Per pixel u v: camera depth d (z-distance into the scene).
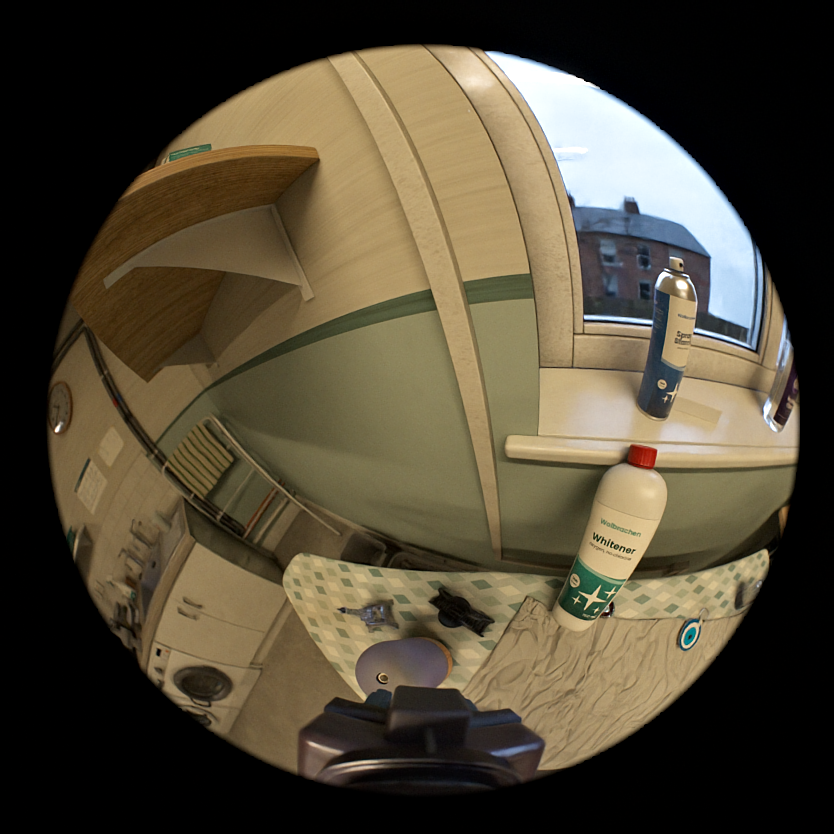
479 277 0.161
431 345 0.229
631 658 0.084
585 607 0.153
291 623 0.912
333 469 0.664
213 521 1.014
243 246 0.141
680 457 0.143
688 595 0.092
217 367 0.577
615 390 0.253
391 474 0.498
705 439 0.129
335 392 0.361
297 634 0.848
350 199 0.136
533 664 0.157
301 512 1.670
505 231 0.124
